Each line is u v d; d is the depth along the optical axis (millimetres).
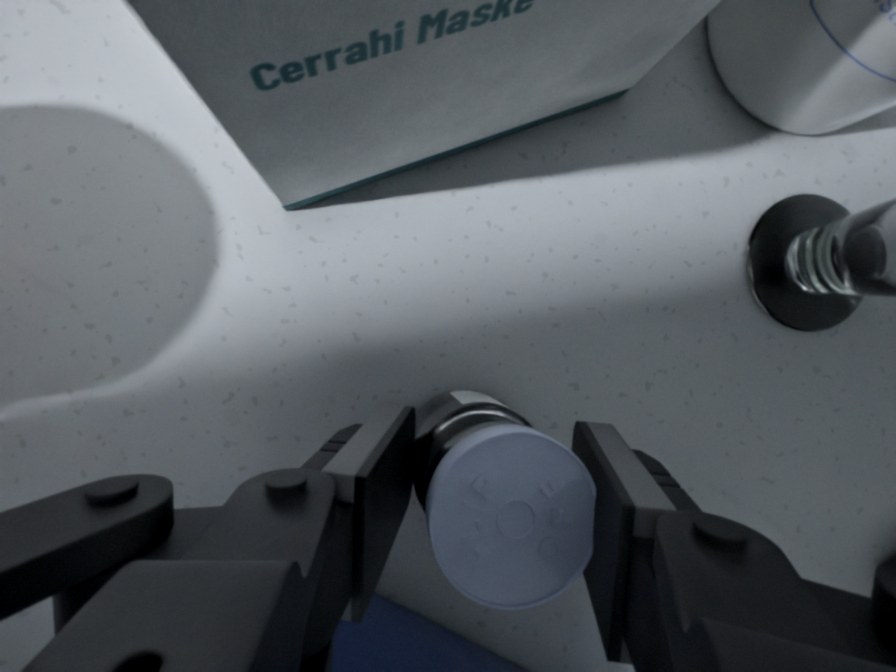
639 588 53
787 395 132
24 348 106
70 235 107
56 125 107
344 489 62
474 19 64
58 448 106
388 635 100
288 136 77
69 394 107
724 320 130
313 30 54
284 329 114
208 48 51
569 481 71
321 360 115
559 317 123
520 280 122
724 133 130
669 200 128
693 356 128
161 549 50
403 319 118
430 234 119
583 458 82
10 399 105
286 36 53
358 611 64
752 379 130
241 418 112
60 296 107
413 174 118
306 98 68
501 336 121
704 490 128
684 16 90
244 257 113
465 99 89
